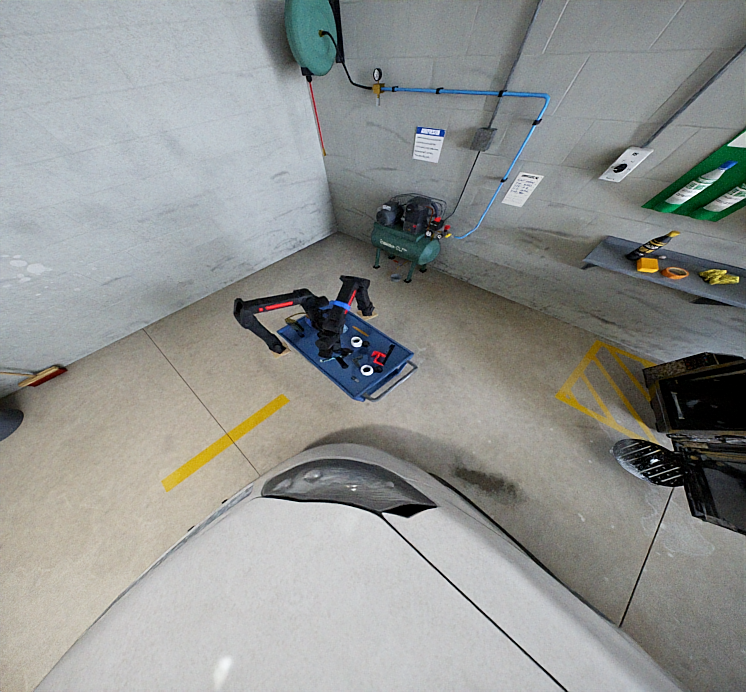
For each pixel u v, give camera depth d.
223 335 2.067
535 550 1.124
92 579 1.168
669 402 1.370
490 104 1.121
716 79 0.743
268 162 1.836
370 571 0.569
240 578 0.599
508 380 1.642
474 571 0.552
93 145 1.217
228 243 2.124
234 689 0.474
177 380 1.824
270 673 0.480
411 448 1.426
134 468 1.463
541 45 0.895
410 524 0.630
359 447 1.047
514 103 1.067
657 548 1.100
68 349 1.896
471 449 1.400
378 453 1.005
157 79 1.195
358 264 2.543
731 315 1.206
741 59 0.696
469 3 0.919
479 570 0.553
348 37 1.254
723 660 0.907
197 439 1.544
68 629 1.072
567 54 0.876
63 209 1.315
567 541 1.135
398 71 1.239
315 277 2.461
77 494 1.398
